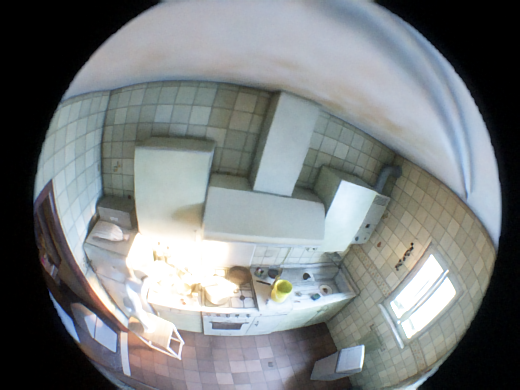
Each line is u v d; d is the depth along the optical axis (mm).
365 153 1520
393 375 654
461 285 496
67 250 451
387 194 1738
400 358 780
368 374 1041
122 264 872
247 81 828
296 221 1278
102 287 942
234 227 1127
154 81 799
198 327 1585
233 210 1143
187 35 189
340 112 976
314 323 2173
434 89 81
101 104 605
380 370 918
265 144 1077
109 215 1015
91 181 841
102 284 960
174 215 1100
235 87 1020
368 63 195
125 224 1095
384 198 1586
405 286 1277
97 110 589
